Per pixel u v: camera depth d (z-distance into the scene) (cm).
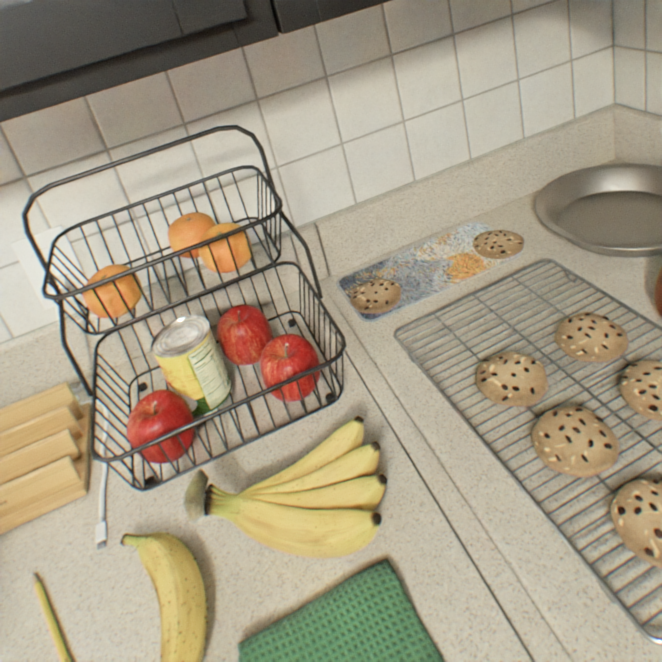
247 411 73.9
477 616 47.7
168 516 63.0
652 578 47.2
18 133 75.1
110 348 87.2
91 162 79.3
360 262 97.3
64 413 73.0
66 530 64.5
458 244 95.7
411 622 47.7
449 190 98.6
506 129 100.7
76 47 44.5
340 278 95.0
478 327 75.4
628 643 43.8
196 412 73.3
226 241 63.8
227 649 50.0
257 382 78.2
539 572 49.6
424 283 88.5
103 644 52.7
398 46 88.8
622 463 56.3
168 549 55.6
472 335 76.5
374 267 95.5
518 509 54.7
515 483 57.1
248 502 56.6
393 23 87.4
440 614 48.5
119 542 61.6
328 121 89.0
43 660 52.7
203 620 50.1
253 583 54.4
